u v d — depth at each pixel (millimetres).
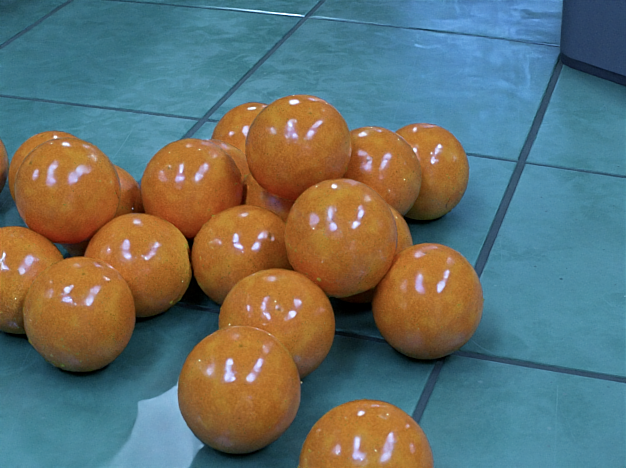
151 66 1336
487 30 1428
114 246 860
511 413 798
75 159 861
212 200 898
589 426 783
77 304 795
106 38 1417
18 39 1424
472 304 819
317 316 795
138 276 857
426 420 793
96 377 836
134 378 835
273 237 871
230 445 734
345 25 1443
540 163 1121
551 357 852
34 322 804
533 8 1501
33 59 1364
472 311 820
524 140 1163
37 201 855
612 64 1282
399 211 939
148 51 1376
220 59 1351
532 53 1364
